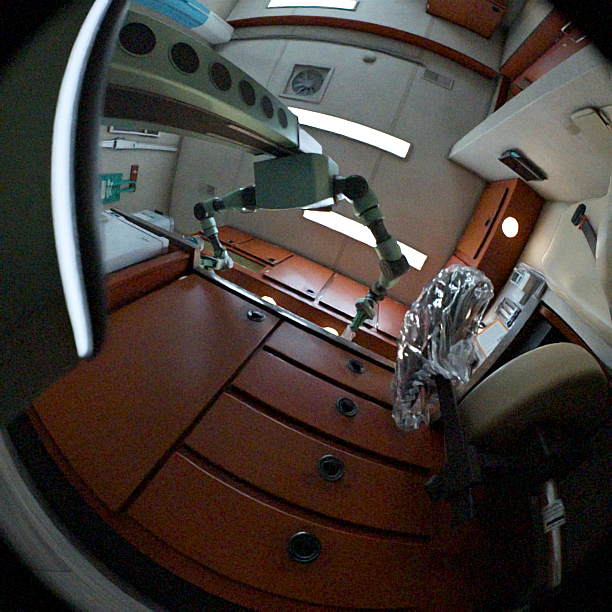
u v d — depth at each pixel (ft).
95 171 0.173
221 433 1.296
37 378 0.172
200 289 2.549
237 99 0.965
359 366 2.368
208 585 0.473
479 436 0.809
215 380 1.635
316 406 1.759
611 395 0.732
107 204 4.968
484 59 2.332
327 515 1.019
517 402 0.697
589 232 1.220
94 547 0.370
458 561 0.703
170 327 1.891
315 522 1.002
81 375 1.099
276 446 1.355
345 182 2.485
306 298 4.738
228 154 6.143
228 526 0.805
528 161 2.092
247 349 2.043
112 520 0.545
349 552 0.806
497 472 0.616
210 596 0.463
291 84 4.761
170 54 0.457
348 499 1.138
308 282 5.274
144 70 0.406
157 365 1.515
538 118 1.097
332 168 2.449
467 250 4.429
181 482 0.921
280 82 4.722
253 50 4.290
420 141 4.500
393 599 0.484
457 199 4.799
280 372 1.949
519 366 0.804
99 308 0.257
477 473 0.583
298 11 2.985
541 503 0.417
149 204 6.640
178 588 0.432
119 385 1.223
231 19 3.355
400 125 4.477
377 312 5.359
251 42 4.133
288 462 1.279
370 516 1.046
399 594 0.514
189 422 1.268
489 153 2.826
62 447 0.652
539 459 0.507
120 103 0.531
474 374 1.691
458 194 4.735
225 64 0.770
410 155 4.752
